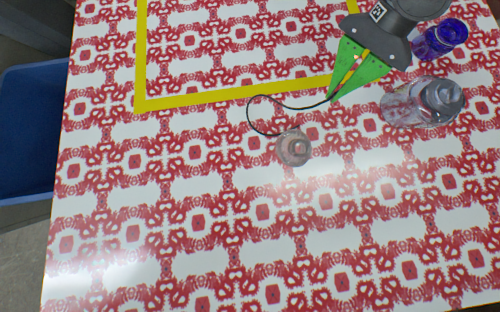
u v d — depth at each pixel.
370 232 0.560
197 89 0.672
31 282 1.246
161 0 0.764
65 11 1.003
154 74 0.687
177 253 0.552
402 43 0.408
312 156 0.613
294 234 0.561
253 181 0.597
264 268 0.541
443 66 0.684
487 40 0.708
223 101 0.661
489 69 0.680
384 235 0.558
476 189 0.585
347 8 0.747
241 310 0.518
